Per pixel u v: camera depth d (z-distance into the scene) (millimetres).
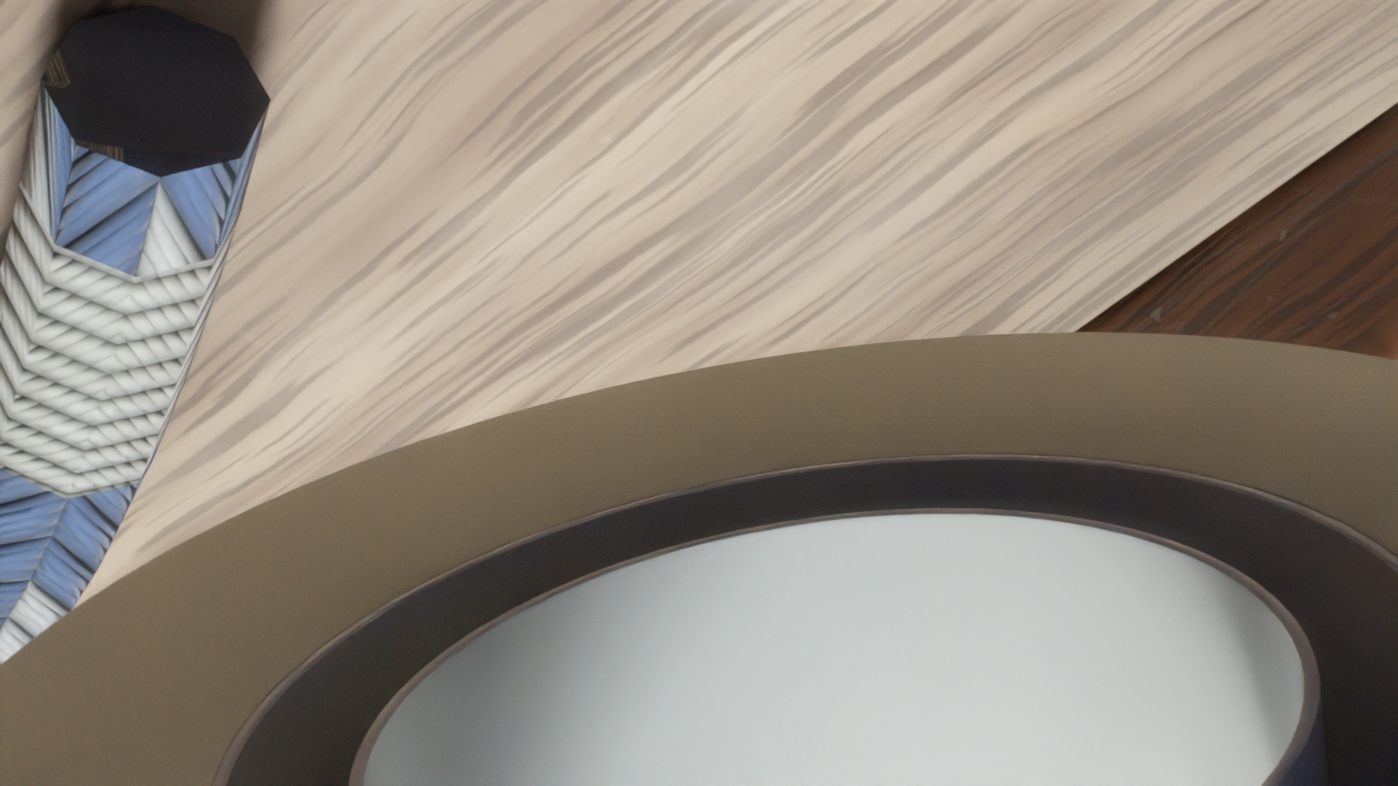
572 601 112
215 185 223
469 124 240
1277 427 115
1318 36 242
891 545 114
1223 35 241
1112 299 263
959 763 116
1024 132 247
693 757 116
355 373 259
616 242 251
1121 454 115
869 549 114
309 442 265
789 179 248
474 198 246
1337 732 111
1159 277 262
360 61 234
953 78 241
